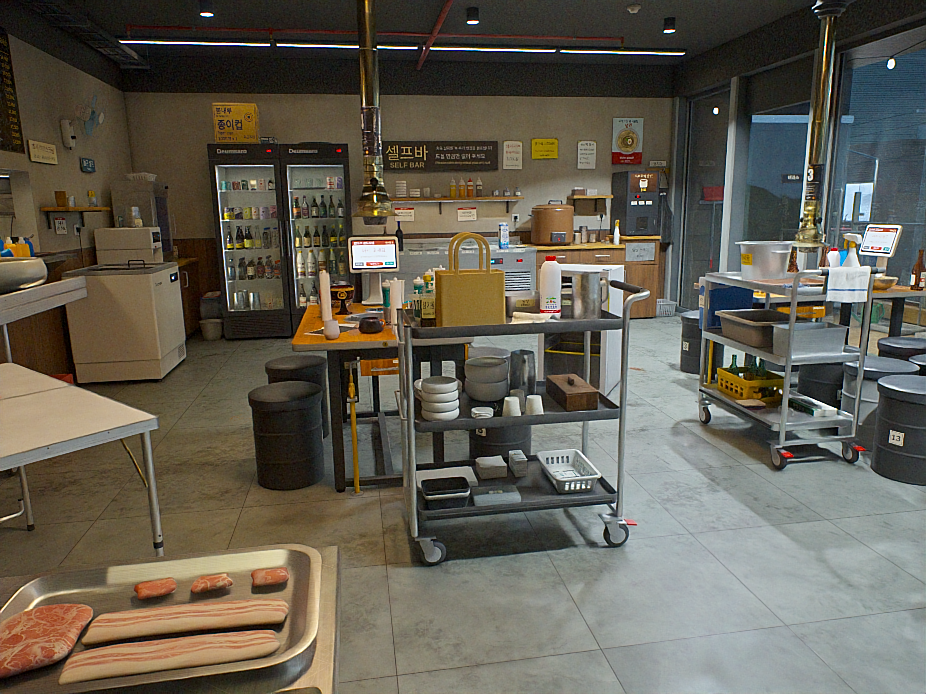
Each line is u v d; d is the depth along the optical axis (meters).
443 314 2.263
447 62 7.050
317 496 3.020
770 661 1.888
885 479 3.103
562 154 7.450
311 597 0.706
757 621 2.069
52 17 4.660
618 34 6.060
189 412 4.311
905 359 3.892
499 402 2.593
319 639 0.664
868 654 1.910
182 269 6.416
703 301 3.976
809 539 2.565
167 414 4.277
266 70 6.775
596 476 2.519
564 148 7.440
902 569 2.346
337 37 6.002
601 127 7.462
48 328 4.743
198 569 0.784
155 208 5.984
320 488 3.106
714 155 7.747
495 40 6.205
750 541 2.557
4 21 4.343
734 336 3.670
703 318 3.859
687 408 4.224
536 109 7.303
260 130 6.880
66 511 2.910
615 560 2.436
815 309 4.058
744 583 2.276
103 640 0.654
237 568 0.790
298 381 3.291
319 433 3.168
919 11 4.256
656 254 7.370
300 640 0.636
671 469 3.261
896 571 2.334
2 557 2.529
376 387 4.044
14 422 1.888
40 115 4.785
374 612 2.147
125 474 3.310
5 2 4.368
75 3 4.905
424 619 2.106
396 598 2.222
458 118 7.184
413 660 1.917
